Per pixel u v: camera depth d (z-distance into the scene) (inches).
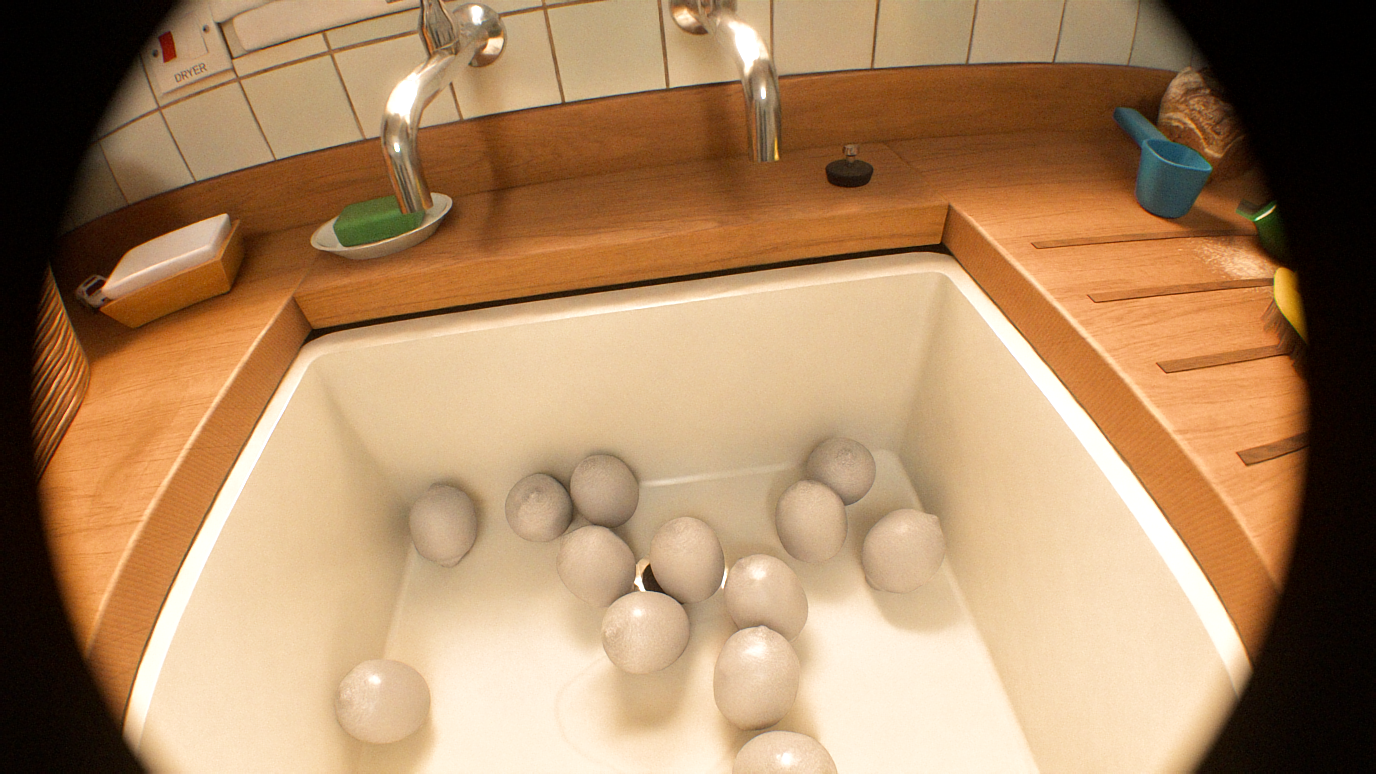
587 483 20.38
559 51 18.79
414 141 11.36
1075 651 12.79
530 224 19.18
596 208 19.55
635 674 18.11
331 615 16.65
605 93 19.94
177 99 17.81
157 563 11.20
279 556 14.80
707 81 19.94
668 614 17.00
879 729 16.08
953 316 17.43
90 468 12.47
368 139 20.18
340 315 18.43
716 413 21.29
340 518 18.04
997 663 16.64
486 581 21.14
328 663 16.02
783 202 18.45
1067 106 20.90
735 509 22.40
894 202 17.78
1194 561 9.67
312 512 16.62
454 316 18.48
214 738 11.12
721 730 16.60
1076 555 12.63
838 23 18.80
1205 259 14.17
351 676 15.77
